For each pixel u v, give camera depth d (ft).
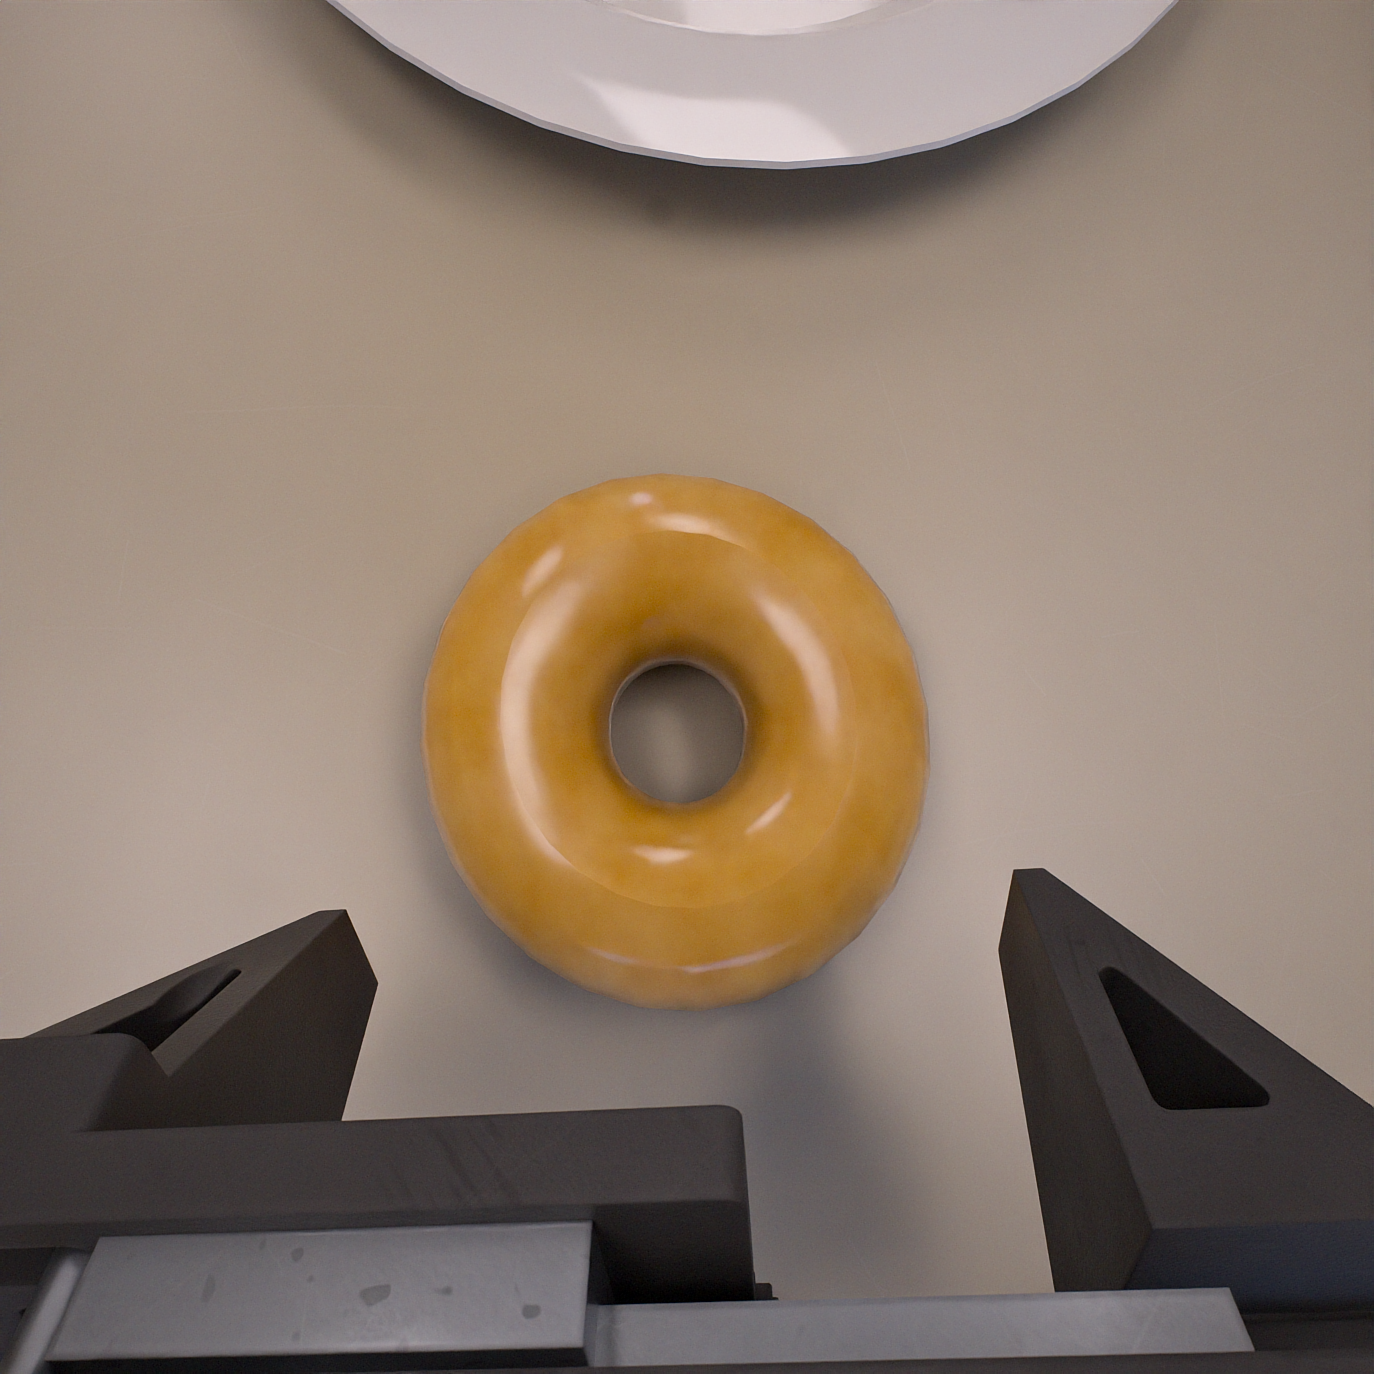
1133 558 0.645
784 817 0.491
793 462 0.641
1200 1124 0.304
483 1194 0.225
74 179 0.643
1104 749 0.618
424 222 0.656
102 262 0.633
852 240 0.677
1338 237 0.707
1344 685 0.639
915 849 0.597
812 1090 0.565
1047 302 0.679
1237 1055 0.322
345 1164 0.235
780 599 0.512
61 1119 0.252
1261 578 0.649
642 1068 0.560
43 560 0.592
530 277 0.653
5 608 0.585
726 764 0.598
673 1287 0.249
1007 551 0.640
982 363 0.666
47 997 0.544
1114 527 0.649
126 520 0.601
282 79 0.669
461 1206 0.224
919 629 0.625
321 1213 0.226
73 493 0.602
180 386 0.620
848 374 0.657
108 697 0.579
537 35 0.612
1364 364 0.688
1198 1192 0.288
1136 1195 0.292
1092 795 0.612
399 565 0.608
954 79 0.627
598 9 0.625
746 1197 0.224
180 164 0.651
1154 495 0.656
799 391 0.652
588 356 0.645
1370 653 0.645
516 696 0.491
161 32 0.669
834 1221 0.552
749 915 0.478
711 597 0.517
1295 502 0.662
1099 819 0.609
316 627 0.596
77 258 0.632
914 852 0.596
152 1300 0.222
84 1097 0.257
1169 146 0.712
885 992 0.579
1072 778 0.613
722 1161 0.226
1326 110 0.729
